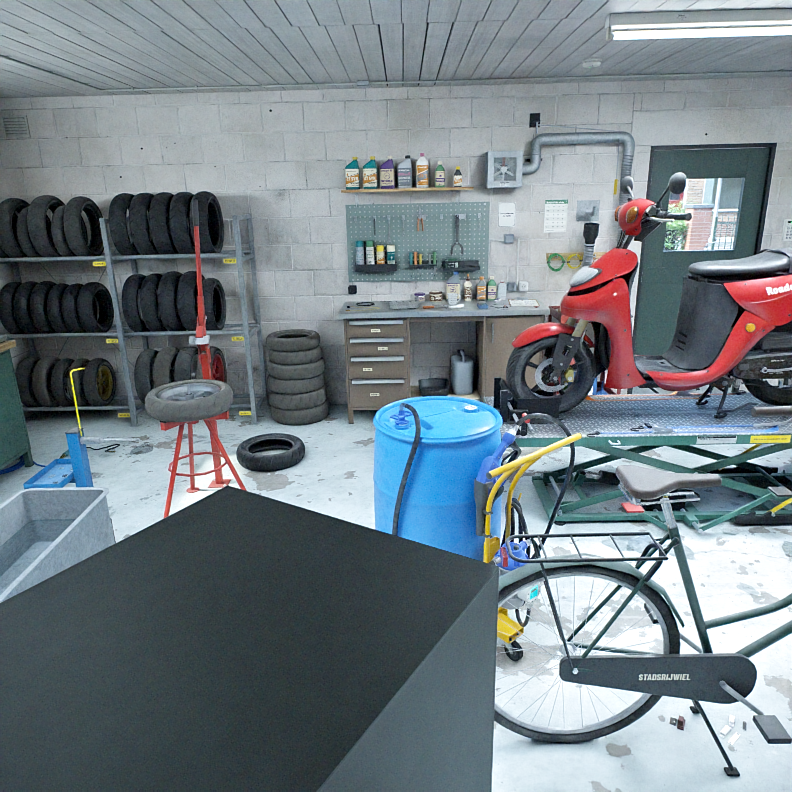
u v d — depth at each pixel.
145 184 5.019
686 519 3.419
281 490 3.956
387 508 2.458
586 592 2.887
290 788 0.494
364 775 0.555
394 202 5.028
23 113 4.865
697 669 1.941
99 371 5.239
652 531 3.385
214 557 0.813
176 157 4.948
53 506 2.233
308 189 5.012
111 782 0.502
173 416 3.321
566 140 4.742
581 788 1.944
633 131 4.841
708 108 4.789
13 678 0.614
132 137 4.907
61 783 0.503
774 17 2.864
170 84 4.413
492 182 4.810
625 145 4.763
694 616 1.945
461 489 2.339
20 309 4.860
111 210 4.630
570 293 3.507
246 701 0.580
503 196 5.002
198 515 0.921
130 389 5.039
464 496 2.350
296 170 4.964
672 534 1.854
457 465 2.311
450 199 5.020
